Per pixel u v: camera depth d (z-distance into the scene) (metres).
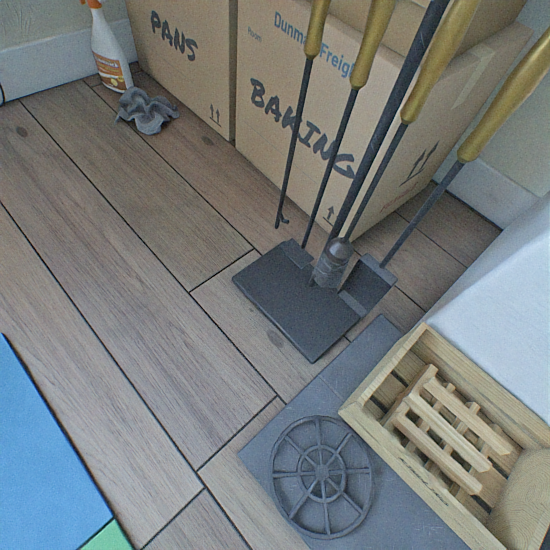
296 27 0.583
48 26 0.902
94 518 0.504
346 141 0.636
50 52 0.932
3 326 0.639
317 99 0.634
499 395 0.576
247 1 0.633
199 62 0.852
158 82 1.061
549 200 0.620
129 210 0.806
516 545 0.471
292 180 0.831
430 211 0.919
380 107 0.545
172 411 0.598
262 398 0.626
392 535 0.535
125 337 0.654
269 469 0.548
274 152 0.824
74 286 0.695
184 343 0.661
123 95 0.946
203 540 0.514
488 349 0.566
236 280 0.726
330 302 0.725
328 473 0.559
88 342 0.641
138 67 1.093
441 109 0.576
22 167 0.835
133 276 0.721
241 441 0.588
